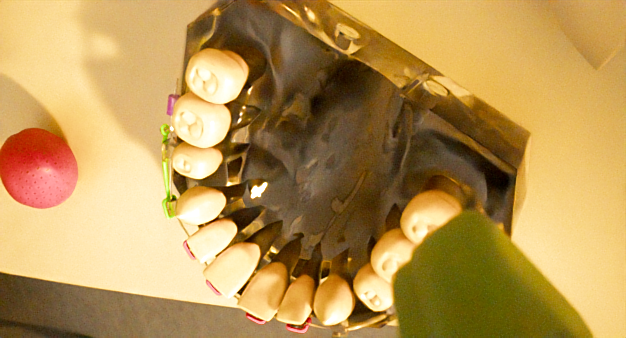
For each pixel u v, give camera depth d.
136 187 0.191
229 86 0.125
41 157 0.172
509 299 0.056
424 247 0.066
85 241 0.209
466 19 0.136
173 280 0.198
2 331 1.902
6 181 0.179
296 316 0.138
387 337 1.301
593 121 0.132
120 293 1.589
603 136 0.132
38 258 0.223
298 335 1.395
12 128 0.206
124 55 0.176
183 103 0.130
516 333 0.052
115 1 0.171
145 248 0.198
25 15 0.187
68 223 0.210
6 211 0.222
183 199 0.142
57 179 0.177
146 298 1.555
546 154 0.138
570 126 0.134
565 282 0.146
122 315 1.616
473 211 0.069
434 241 0.066
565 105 0.133
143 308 1.572
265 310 0.141
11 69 0.197
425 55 0.142
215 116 0.130
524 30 0.131
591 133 0.133
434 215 0.116
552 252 0.145
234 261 0.145
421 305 0.060
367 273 0.128
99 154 0.193
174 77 0.172
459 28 0.137
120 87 0.181
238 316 1.448
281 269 0.146
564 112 0.134
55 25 0.183
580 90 0.131
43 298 1.739
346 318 0.137
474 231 0.064
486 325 0.053
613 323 0.144
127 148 0.187
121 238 0.201
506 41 0.134
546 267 0.147
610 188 0.135
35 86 0.195
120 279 0.208
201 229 0.144
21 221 0.220
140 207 0.193
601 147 0.133
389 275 0.124
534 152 0.139
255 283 0.144
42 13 0.184
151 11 0.168
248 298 0.143
